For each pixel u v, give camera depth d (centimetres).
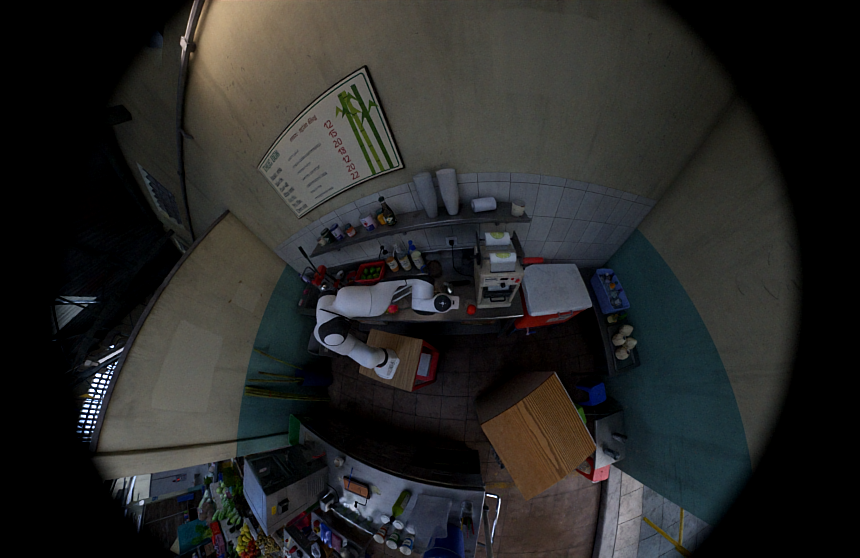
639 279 51.6
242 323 80.6
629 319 61.8
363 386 164.4
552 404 55.9
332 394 163.0
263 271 111.5
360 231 95.3
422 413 134.1
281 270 138.4
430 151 55.4
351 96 26.0
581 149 31.2
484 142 47.1
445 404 135.2
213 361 41.8
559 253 102.9
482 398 123.0
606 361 60.0
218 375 42.3
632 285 59.7
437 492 39.1
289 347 138.4
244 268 86.4
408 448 89.4
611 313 74.3
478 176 64.9
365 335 204.3
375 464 58.1
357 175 65.1
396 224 86.5
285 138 33.3
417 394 148.1
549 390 61.8
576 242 86.4
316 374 149.7
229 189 42.6
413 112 36.9
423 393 147.5
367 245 121.2
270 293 121.3
